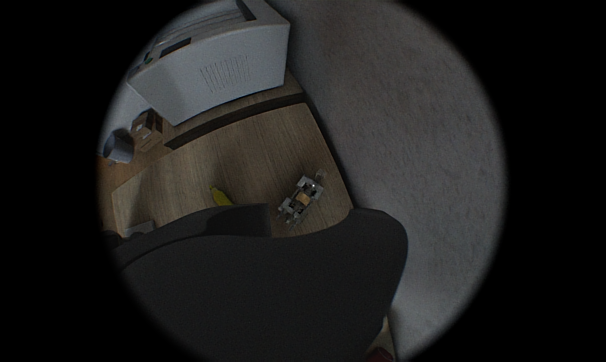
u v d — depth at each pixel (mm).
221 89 266
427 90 98
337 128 307
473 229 86
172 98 203
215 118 316
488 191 66
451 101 79
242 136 291
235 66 224
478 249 78
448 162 108
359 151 267
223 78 239
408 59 97
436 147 118
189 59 151
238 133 290
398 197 207
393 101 149
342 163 348
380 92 161
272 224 275
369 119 207
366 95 187
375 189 261
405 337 232
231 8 207
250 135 294
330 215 299
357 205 350
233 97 313
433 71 80
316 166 310
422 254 174
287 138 308
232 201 268
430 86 93
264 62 247
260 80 298
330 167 315
